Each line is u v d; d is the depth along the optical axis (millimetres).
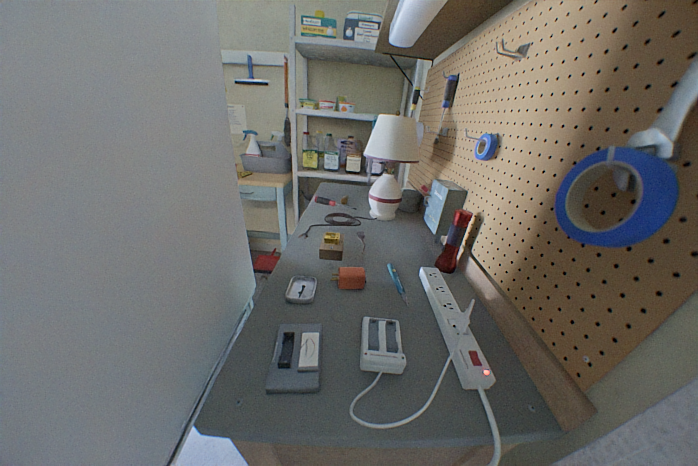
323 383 320
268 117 1608
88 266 193
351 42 1088
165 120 274
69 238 175
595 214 266
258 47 1387
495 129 493
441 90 836
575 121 297
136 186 242
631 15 216
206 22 323
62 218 168
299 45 1136
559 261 316
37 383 150
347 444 271
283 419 273
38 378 151
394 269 563
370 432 270
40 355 153
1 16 120
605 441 224
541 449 321
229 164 453
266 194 1418
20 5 126
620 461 208
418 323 439
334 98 1550
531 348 353
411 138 716
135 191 241
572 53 296
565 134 314
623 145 233
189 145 327
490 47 515
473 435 272
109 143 204
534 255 365
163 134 274
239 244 529
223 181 436
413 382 333
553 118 336
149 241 267
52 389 160
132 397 243
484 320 458
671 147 173
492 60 507
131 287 243
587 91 276
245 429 258
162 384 293
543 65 354
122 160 220
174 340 319
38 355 152
